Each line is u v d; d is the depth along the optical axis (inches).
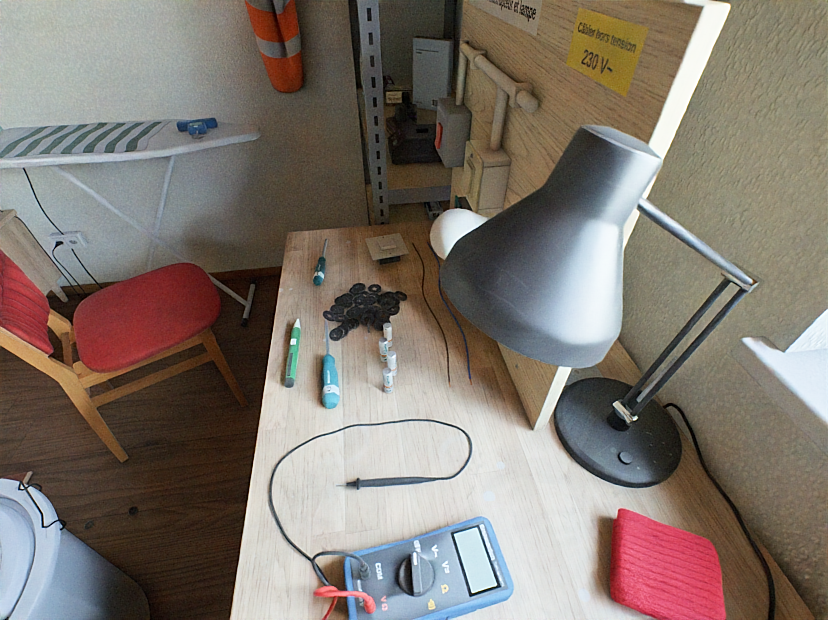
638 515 18.36
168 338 50.33
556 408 23.29
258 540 18.83
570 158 9.13
